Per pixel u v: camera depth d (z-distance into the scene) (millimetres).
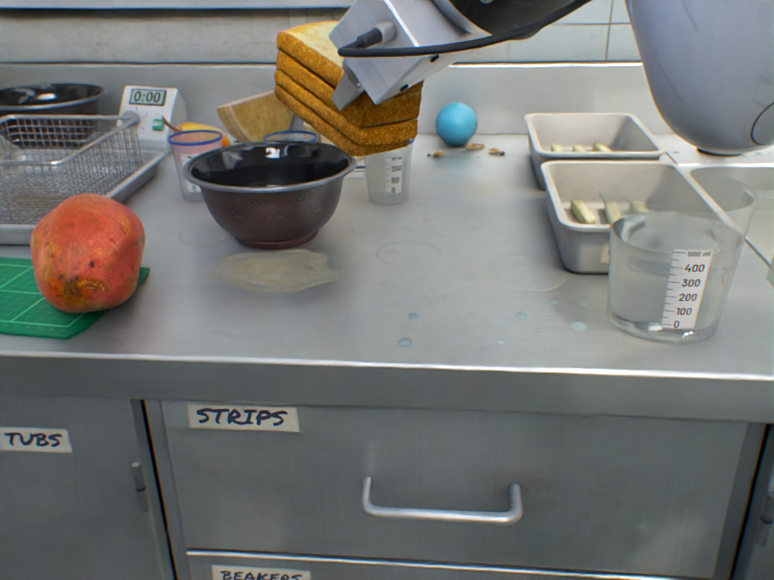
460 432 588
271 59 1133
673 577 638
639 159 841
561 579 646
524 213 811
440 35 441
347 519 638
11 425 626
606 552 628
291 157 804
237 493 637
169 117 1046
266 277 673
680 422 565
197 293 647
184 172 707
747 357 536
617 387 528
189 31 1126
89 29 1139
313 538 652
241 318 604
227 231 727
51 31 1146
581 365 530
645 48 309
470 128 1035
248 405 595
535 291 638
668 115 313
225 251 731
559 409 541
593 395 533
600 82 1073
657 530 613
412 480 614
